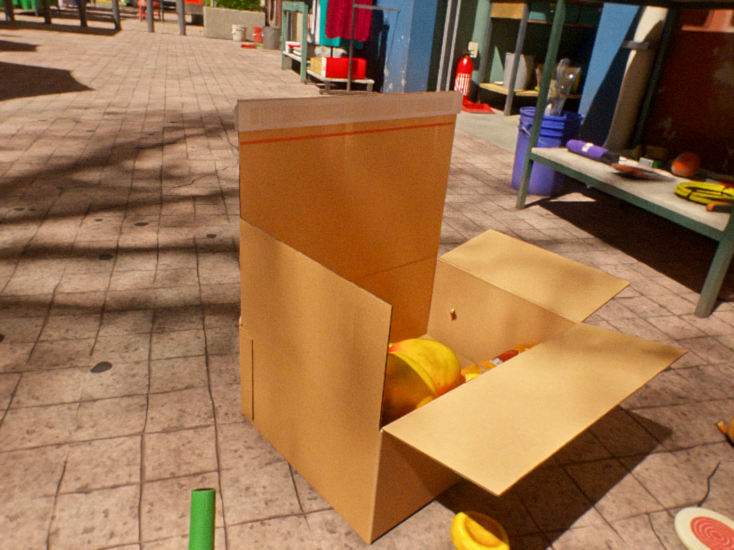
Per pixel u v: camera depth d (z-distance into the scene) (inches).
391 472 28.24
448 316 46.38
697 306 57.74
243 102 29.70
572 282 41.52
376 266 41.30
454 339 46.46
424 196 42.02
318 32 196.76
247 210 32.27
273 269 30.44
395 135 37.81
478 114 178.96
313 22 203.40
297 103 31.89
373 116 35.92
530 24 194.01
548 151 81.84
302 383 30.84
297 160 33.30
